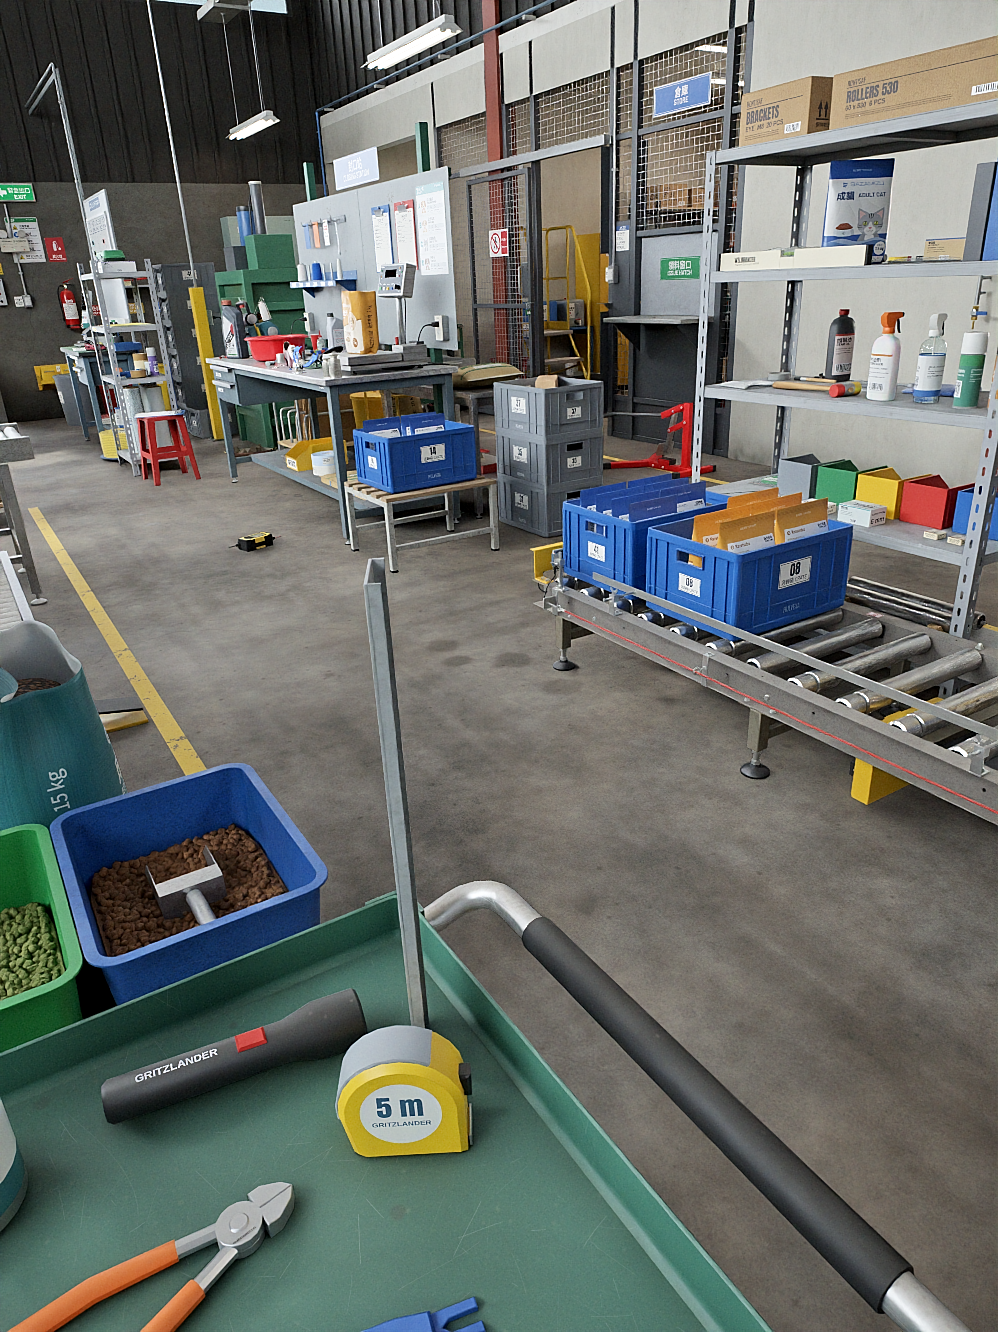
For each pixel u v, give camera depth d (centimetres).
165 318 843.2
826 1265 123.6
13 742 144.3
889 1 466.4
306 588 409.2
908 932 183.7
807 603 263.3
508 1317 43.4
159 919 133.6
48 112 931.0
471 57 784.7
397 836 49.4
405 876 50.5
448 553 451.1
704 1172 137.0
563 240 976.8
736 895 196.9
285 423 755.6
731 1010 166.6
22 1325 43.1
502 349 850.5
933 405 257.6
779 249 299.8
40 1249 47.5
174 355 847.9
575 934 187.6
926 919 187.0
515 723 277.0
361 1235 47.4
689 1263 43.5
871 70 242.9
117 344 736.6
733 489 336.4
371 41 926.1
